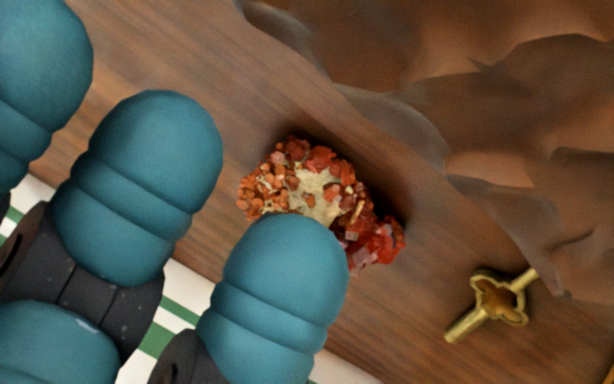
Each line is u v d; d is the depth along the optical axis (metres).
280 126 0.218
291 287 0.088
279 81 0.204
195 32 0.201
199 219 0.270
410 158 0.210
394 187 0.221
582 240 0.106
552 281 0.114
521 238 0.110
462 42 0.086
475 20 0.084
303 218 0.093
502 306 0.243
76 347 0.082
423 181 0.215
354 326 0.291
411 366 0.300
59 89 0.074
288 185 0.218
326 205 0.224
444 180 0.212
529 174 0.097
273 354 0.088
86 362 0.082
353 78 0.095
